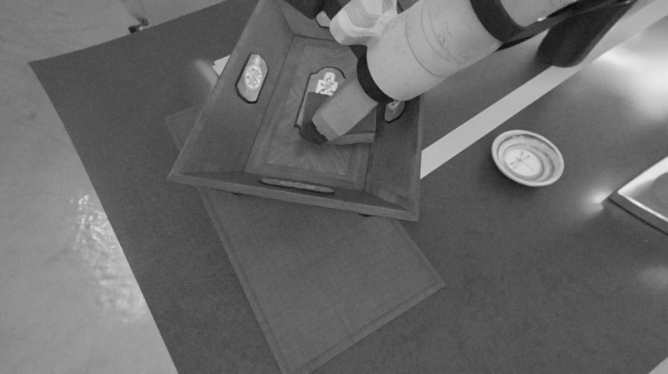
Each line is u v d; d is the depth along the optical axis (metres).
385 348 0.385
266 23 0.569
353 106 0.371
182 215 0.467
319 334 0.389
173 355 0.379
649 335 0.401
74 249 1.225
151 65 0.621
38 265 1.195
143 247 0.443
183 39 0.660
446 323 0.400
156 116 0.559
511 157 0.514
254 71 0.519
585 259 0.442
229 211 0.467
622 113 0.572
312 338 0.386
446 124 0.557
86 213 1.298
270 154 0.475
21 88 1.619
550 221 0.469
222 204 0.473
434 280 0.422
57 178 1.376
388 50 0.319
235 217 0.463
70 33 1.833
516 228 0.463
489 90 0.599
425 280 0.422
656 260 0.445
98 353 1.056
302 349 0.380
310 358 0.376
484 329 0.397
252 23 0.545
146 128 0.545
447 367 0.376
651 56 0.637
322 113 0.371
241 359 0.378
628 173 0.511
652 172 0.490
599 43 0.662
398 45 0.310
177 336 0.389
